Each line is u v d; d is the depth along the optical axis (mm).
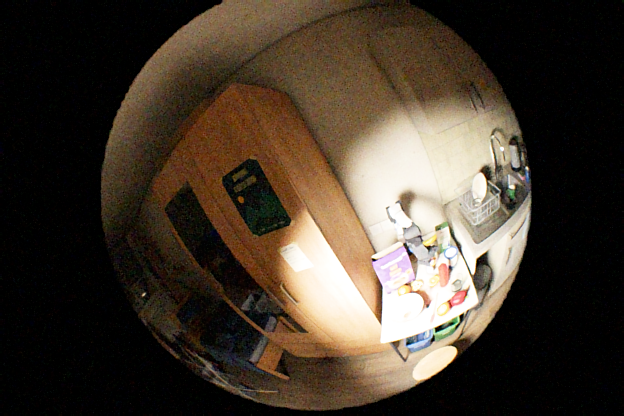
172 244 2191
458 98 667
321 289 882
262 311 1096
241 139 688
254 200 772
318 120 1199
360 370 1022
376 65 972
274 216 778
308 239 783
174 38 300
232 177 757
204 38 530
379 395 548
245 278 981
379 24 809
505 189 844
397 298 938
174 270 2315
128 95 333
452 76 623
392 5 644
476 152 978
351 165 1262
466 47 433
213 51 723
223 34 608
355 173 1275
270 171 711
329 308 934
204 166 773
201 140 729
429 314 688
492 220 701
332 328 1021
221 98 640
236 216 827
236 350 1173
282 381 1104
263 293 998
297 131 1000
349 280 823
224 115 666
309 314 995
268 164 702
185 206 897
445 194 1160
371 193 1299
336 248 826
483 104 608
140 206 2200
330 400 682
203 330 1623
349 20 846
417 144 1107
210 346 1241
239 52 919
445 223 981
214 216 864
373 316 902
